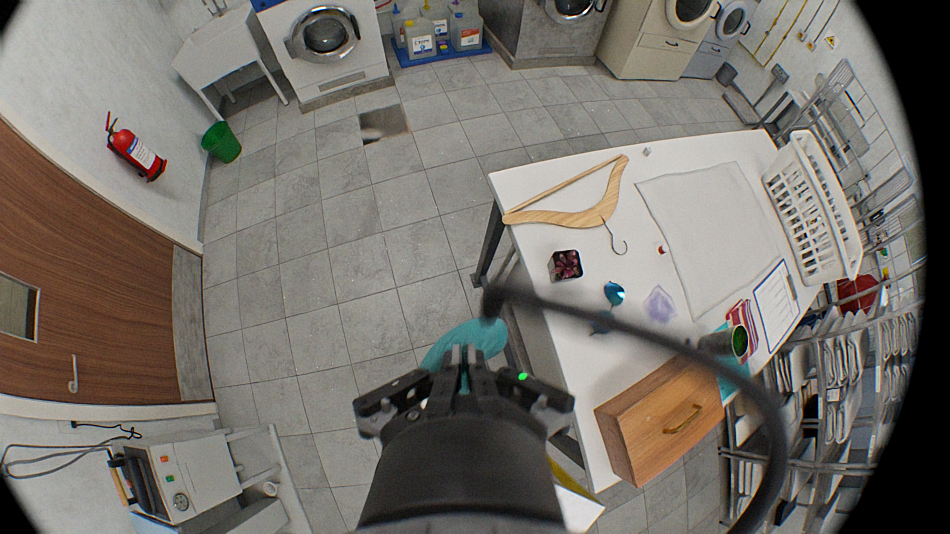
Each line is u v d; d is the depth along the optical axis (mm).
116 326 823
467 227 1671
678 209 659
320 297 1577
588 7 1563
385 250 1649
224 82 1986
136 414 748
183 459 651
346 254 1652
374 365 1448
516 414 138
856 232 320
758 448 830
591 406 526
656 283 603
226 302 1586
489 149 1844
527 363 1286
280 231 1725
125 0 662
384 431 131
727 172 699
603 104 1980
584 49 1990
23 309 581
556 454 1240
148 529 372
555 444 776
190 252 1573
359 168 1841
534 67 2115
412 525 50
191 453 706
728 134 766
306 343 1495
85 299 662
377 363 1451
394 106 2019
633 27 1573
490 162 1809
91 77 626
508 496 65
